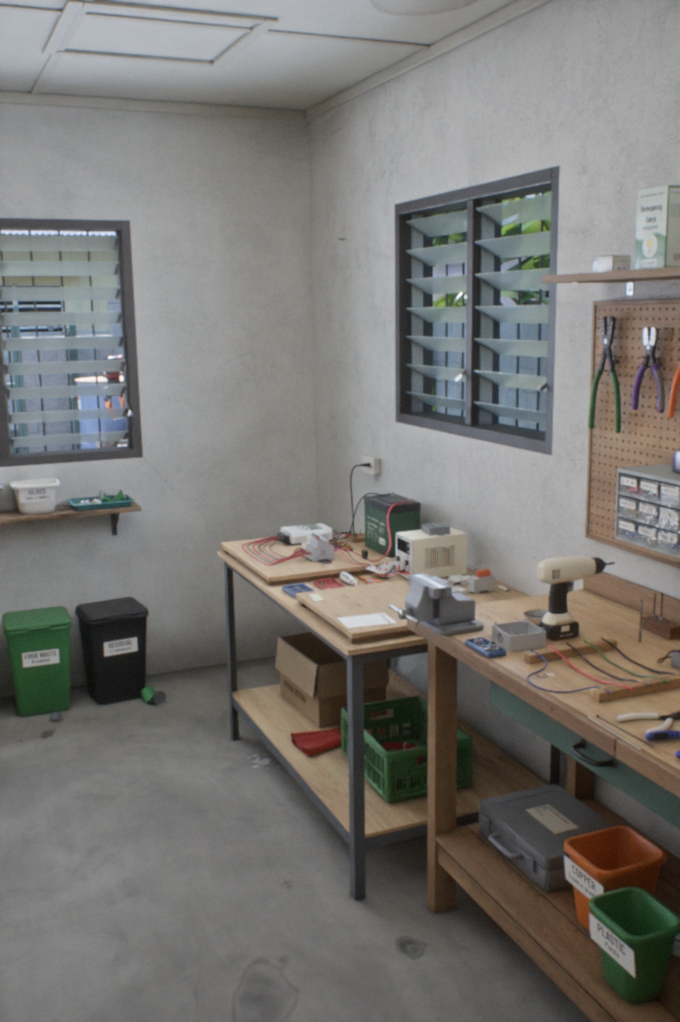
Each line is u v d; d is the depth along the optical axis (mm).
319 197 4601
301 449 4908
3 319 4339
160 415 4610
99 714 4347
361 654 2808
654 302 2558
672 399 2489
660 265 2364
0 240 4268
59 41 3333
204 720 4265
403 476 4055
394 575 3535
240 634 4955
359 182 4188
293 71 3857
